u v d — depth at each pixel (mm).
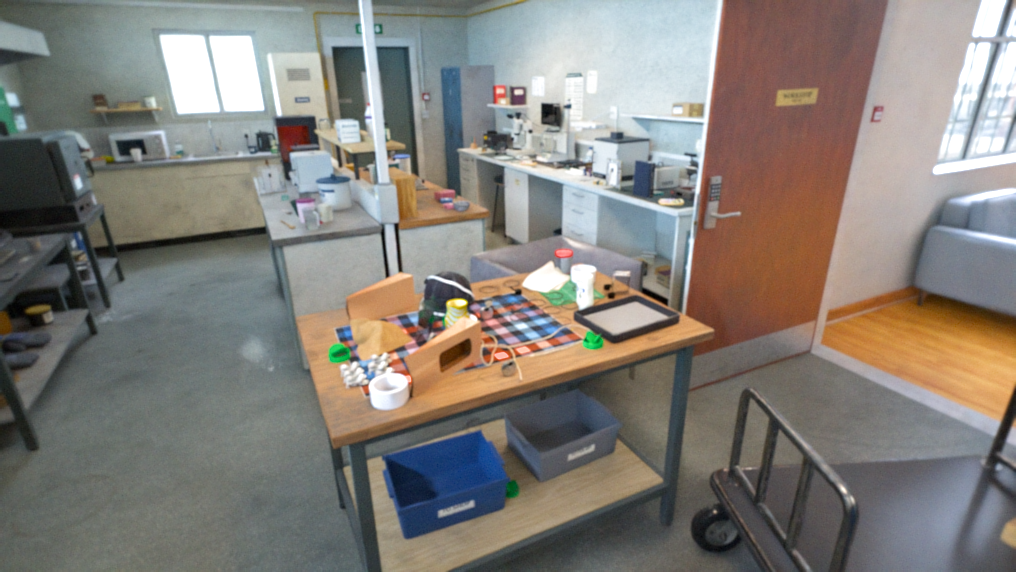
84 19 5436
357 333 1728
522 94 5965
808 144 2744
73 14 5389
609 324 1829
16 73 5270
